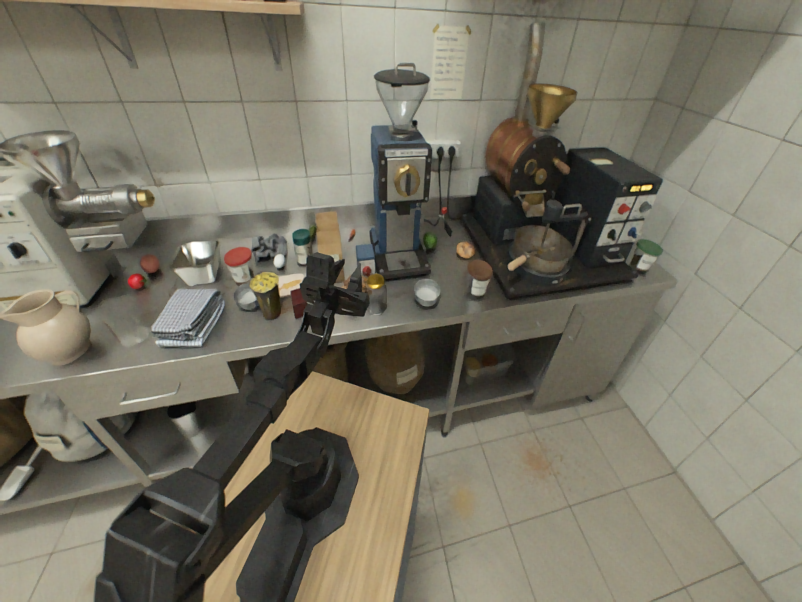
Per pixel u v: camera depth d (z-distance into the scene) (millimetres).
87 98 1038
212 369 1008
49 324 833
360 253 1164
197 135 1166
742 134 1220
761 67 1150
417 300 1115
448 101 1313
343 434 764
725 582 1284
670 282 1312
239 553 594
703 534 1400
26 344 816
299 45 1095
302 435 610
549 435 1690
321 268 549
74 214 1002
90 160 1129
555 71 1351
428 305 1109
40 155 832
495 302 1168
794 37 1063
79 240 954
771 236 1164
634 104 1524
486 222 1426
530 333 1312
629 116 1552
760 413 1238
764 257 1186
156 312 1054
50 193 925
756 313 1224
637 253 1451
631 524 1414
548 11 1222
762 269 1195
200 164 1219
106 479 1238
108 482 1231
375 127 1160
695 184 1395
